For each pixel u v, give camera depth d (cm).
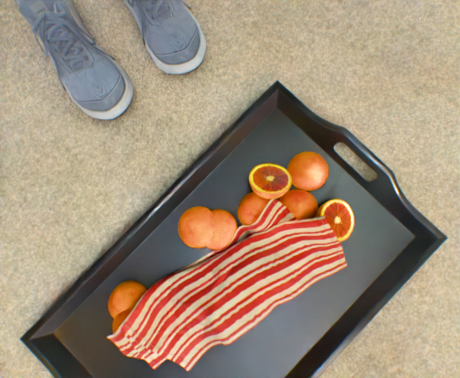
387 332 49.0
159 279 48.9
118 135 52.1
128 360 48.0
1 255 50.8
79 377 46.8
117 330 42.9
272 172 47.3
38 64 53.3
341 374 48.6
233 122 52.0
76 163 51.8
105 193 51.4
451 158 51.0
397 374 48.5
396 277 46.6
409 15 53.0
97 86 47.0
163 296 45.7
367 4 53.2
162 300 45.7
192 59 48.5
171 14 47.5
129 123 52.2
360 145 46.1
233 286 43.0
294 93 52.2
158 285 46.0
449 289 49.4
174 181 51.3
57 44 45.2
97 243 50.7
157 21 47.5
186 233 44.5
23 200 51.5
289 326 48.0
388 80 52.1
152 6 46.4
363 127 51.6
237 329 41.1
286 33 53.1
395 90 52.0
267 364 47.6
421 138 51.3
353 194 49.4
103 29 53.6
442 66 52.2
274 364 47.6
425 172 50.8
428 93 51.9
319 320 48.0
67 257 50.6
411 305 49.2
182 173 51.4
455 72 52.1
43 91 52.9
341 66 52.5
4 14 54.0
